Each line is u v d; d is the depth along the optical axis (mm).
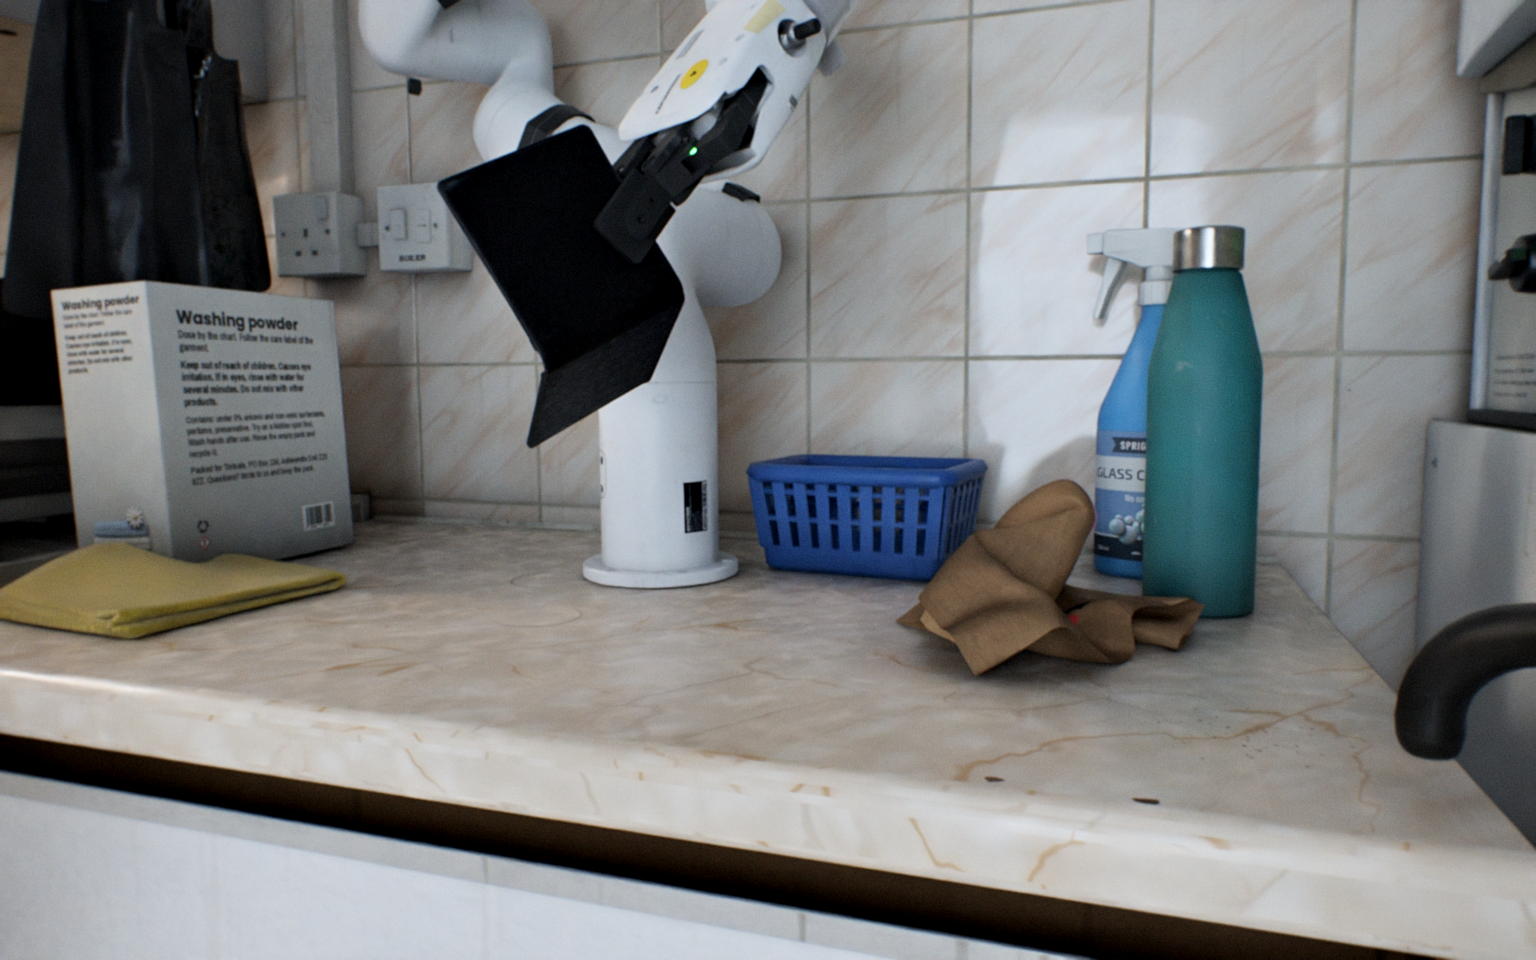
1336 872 338
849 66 926
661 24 983
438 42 838
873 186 929
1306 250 819
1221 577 645
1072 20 861
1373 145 797
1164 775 395
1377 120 795
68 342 769
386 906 502
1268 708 473
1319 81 805
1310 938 403
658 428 756
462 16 845
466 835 534
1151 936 423
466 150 1066
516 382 1071
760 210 831
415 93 864
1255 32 817
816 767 406
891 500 763
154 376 748
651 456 758
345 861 508
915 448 937
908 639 602
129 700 518
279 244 1102
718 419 999
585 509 1057
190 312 780
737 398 991
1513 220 674
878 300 937
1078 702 484
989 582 551
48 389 951
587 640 604
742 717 465
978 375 913
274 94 1141
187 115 985
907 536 764
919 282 923
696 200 768
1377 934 336
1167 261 756
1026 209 887
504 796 445
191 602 650
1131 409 767
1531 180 647
